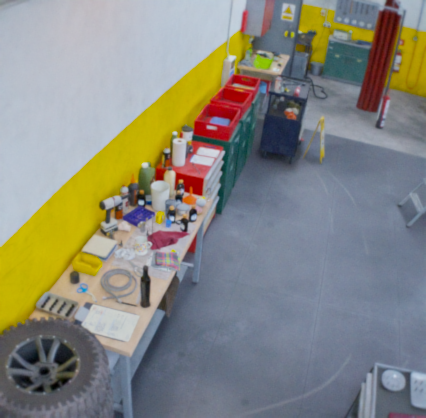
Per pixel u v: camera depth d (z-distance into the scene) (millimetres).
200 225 3981
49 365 2320
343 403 3373
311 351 3790
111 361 3181
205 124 4750
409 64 9560
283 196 5728
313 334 3948
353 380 3561
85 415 2131
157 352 3652
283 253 4826
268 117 6108
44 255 2738
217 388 3422
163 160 4265
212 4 4920
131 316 2767
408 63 9555
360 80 9661
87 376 2199
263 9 6563
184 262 4298
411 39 9255
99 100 2967
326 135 7366
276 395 3408
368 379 2564
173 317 3978
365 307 4264
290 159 6369
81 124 2815
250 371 3579
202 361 3622
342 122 7906
